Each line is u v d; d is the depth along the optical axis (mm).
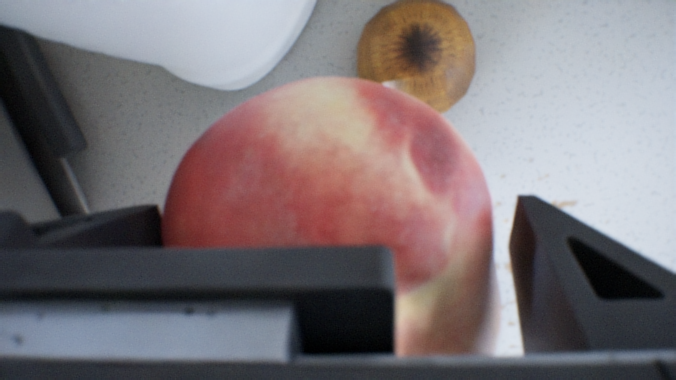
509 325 232
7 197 188
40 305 57
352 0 223
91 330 53
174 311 55
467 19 218
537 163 222
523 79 218
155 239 114
